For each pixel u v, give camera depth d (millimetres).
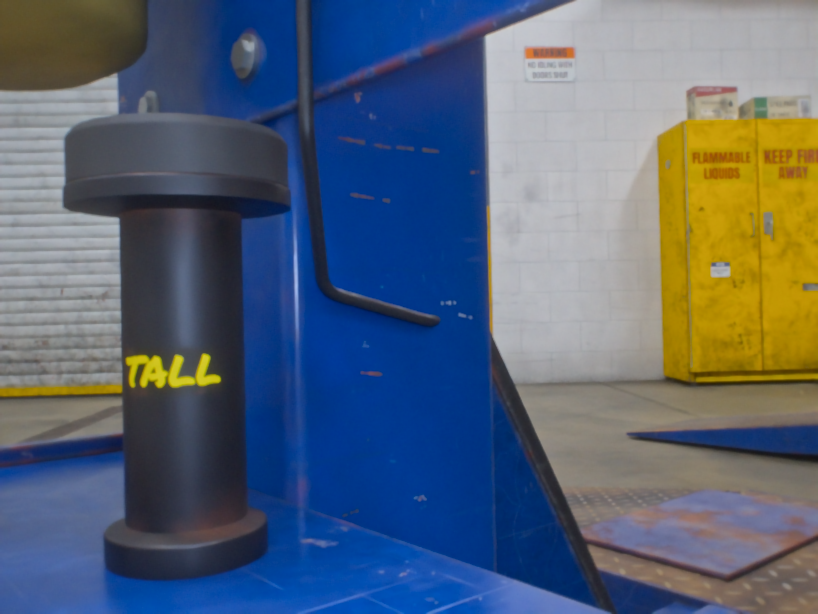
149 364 333
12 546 376
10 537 392
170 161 313
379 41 368
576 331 5305
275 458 466
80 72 489
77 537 389
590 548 1146
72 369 5095
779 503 1332
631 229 5327
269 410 471
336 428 471
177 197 317
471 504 540
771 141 4865
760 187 4859
